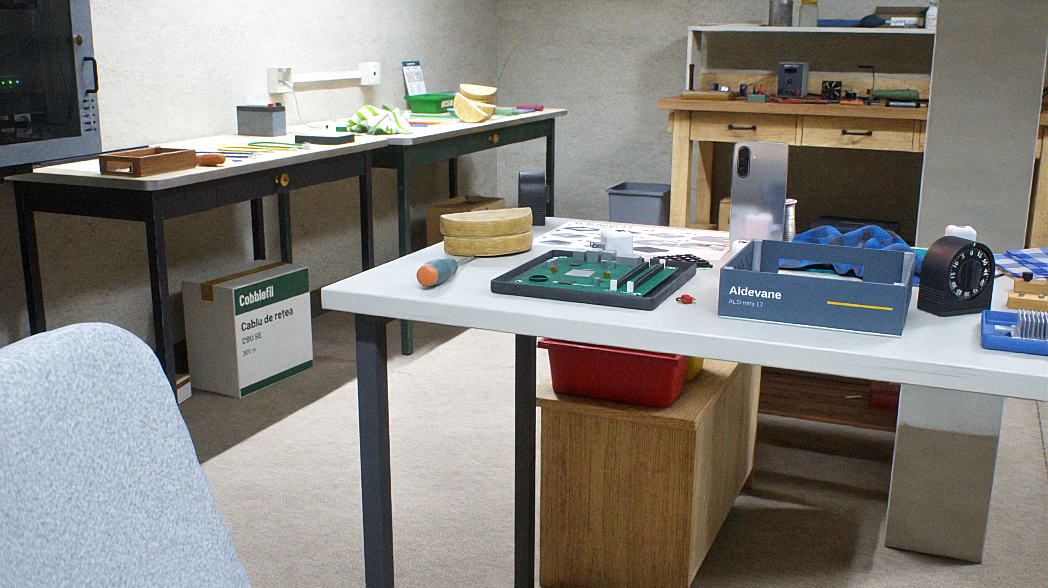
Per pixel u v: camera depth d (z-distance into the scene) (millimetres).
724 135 4221
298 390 3125
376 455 1352
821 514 2332
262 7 3437
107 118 2864
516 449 1862
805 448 2707
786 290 1125
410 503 2380
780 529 2261
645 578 1930
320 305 3947
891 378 1032
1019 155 1906
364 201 3223
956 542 2117
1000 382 990
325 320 3886
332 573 2067
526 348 1806
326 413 2939
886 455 2661
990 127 1915
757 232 1493
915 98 4192
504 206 4549
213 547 989
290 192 3695
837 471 2563
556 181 5187
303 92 3702
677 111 4272
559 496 1964
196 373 3118
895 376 1030
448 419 2900
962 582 2035
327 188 3908
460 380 3226
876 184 4571
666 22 4784
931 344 1068
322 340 3634
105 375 887
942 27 1910
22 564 732
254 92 3448
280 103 3261
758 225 1490
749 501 2398
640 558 1924
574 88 5038
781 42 4597
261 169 2640
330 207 3941
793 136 4111
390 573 1413
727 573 2075
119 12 2861
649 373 1849
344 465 2586
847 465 2599
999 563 2108
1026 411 2973
